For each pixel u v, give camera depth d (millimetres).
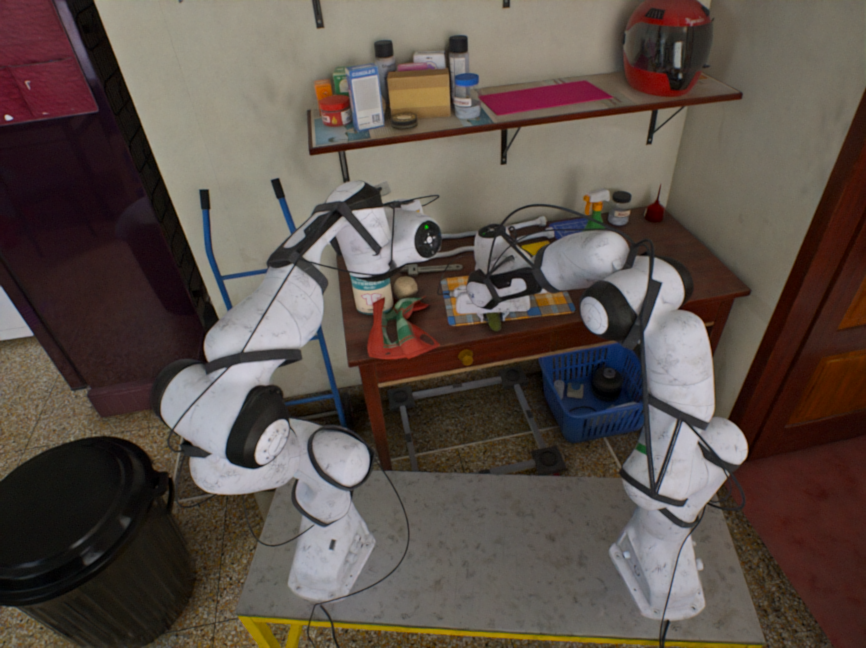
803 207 1428
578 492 1365
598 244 998
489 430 2258
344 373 2291
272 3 1424
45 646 1700
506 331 1546
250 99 1561
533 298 1649
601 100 1522
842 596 1673
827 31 1262
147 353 2275
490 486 1393
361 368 1545
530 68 1659
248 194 1734
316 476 1035
